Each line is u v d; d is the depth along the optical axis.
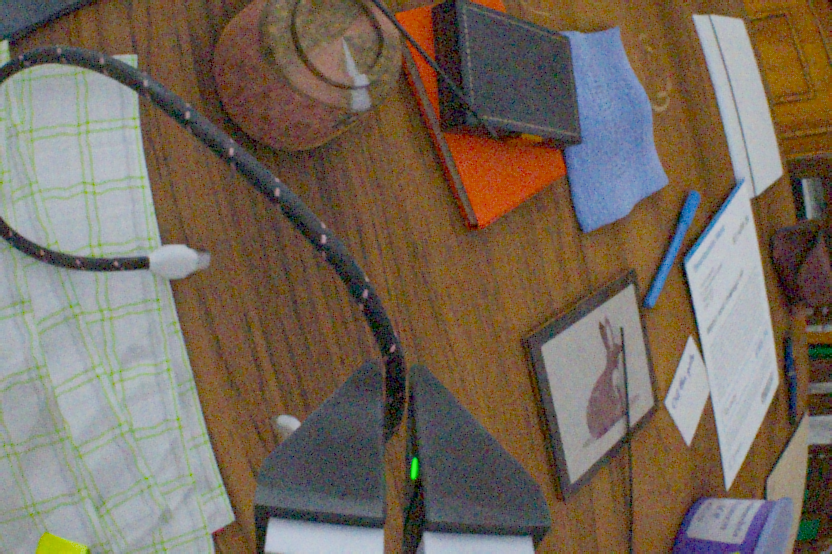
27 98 0.204
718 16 0.649
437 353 0.343
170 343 0.245
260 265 0.279
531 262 0.395
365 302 0.149
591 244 0.439
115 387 0.227
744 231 0.630
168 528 0.235
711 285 0.561
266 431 0.277
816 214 1.790
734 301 0.605
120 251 0.231
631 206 0.458
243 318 0.273
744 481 0.647
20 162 0.202
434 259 0.344
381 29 0.256
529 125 0.350
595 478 0.435
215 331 0.264
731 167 0.628
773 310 0.707
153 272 0.233
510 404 0.378
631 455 0.452
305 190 0.295
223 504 0.257
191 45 0.259
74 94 0.217
